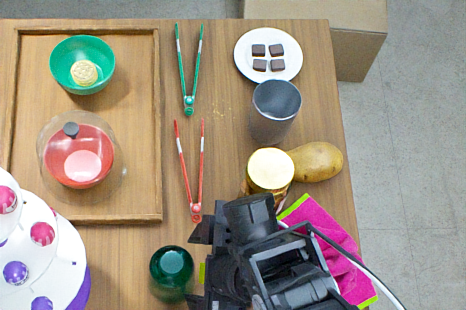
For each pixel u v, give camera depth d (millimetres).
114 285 856
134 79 971
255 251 573
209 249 881
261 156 799
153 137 935
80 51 963
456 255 1871
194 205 871
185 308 848
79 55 965
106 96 958
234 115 962
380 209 1916
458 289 1832
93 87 910
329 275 540
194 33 1015
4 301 734
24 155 915
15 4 2141
